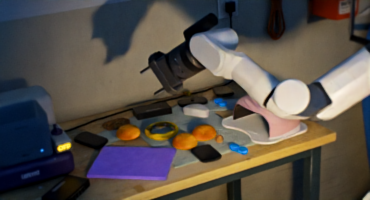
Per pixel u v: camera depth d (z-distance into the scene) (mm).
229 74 1399
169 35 2133
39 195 1596
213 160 1689
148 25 2083
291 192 2671
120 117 2051
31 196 1594
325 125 2638
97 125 2000
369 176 2885
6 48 1879
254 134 1843
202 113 1986
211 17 1437
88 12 1966
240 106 1939
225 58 1375
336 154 2729
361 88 1251
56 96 2007
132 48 2082
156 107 2045
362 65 1243
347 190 2843
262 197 2598
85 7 1957
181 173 1663
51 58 1957
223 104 2075
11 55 1893
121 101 2128
